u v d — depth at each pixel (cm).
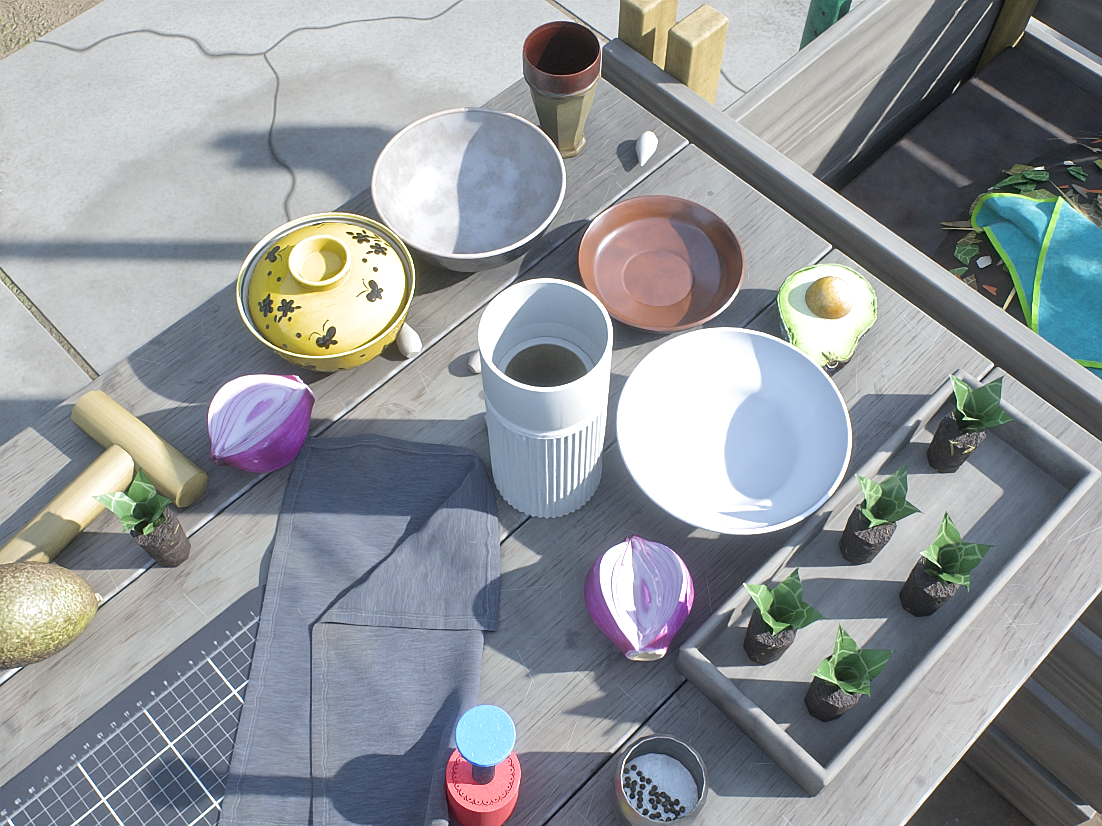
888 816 71.9
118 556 80.7
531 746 74.1
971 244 143.7
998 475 82.5
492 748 60.7
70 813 72.0
